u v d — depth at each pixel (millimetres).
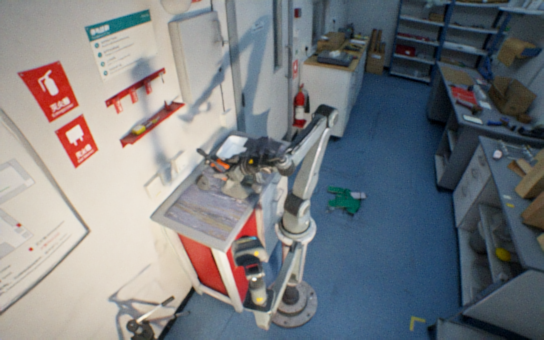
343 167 2871
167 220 1215
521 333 1371
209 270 1535
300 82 2917
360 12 4779
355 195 2495
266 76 2103
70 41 666
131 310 1212
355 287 1830
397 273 1886
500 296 1244
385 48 5038
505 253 1374
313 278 1908
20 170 624
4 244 626
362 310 1686
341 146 3166
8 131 580
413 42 4700
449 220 2241
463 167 2236
